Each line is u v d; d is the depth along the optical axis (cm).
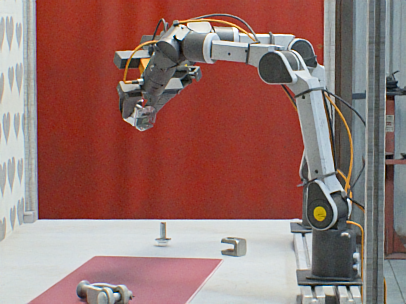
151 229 321.0
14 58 317.1
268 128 506.7
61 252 288.0
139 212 508.6
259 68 238.2
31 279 257.7
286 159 508.5
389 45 725.6
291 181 509.0
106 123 505.7
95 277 258.9
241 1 502.4
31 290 247.2
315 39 504.7
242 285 253.5
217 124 506.5
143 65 258.9
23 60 328.6
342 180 507.3
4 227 305.6
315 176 237.1
